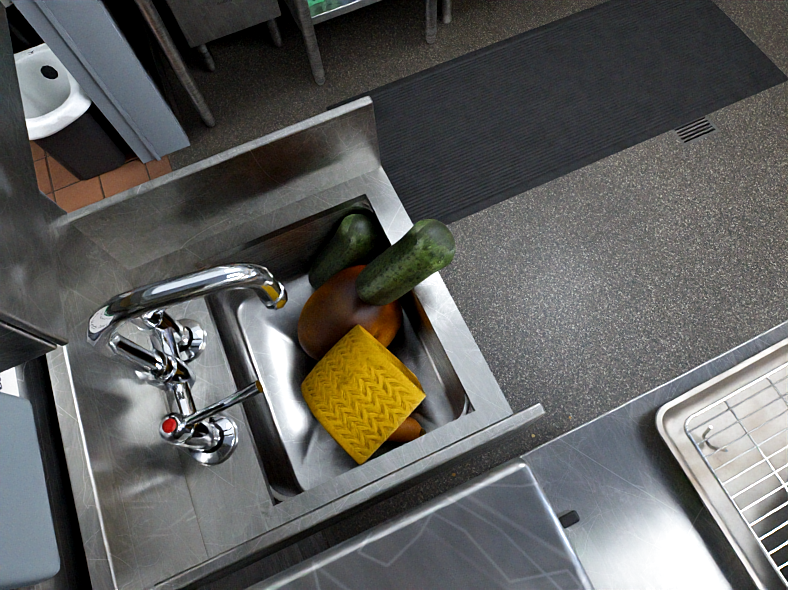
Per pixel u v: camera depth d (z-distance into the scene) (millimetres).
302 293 766
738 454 507
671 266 1532
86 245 546
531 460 515
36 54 1557
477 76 1830
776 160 1655
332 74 1869
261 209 648
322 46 1924
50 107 1693
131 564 382
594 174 1663
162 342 525
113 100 1492
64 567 357
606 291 1511
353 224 662
